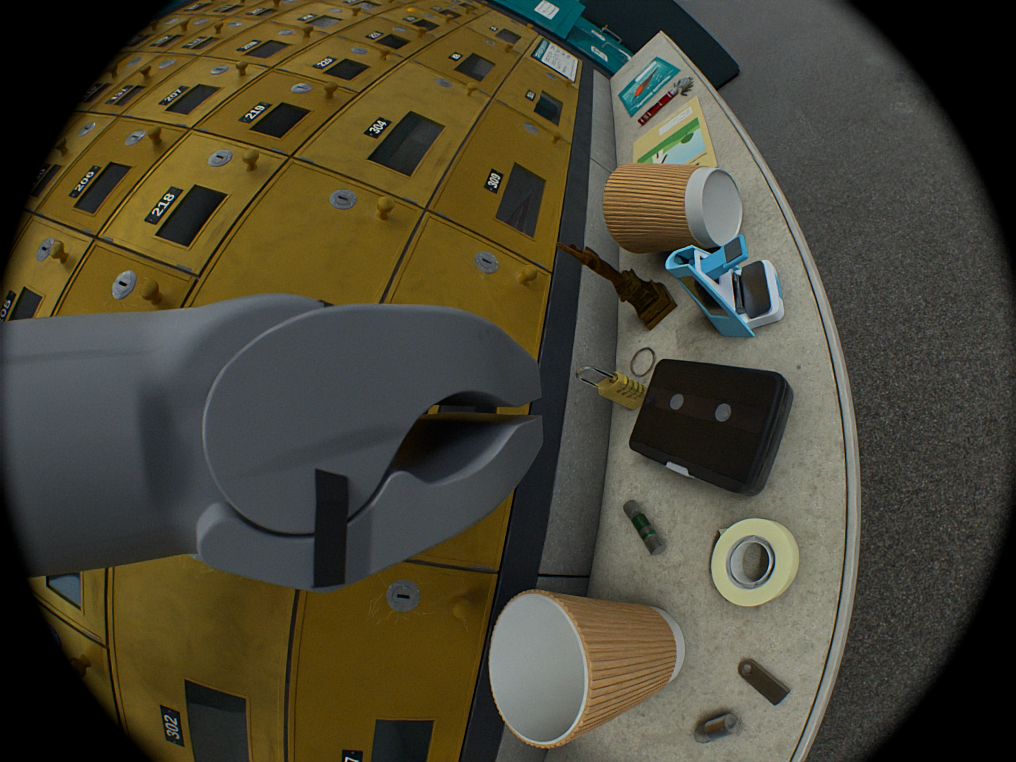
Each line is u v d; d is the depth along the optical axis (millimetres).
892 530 381
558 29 642
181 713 92
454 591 230
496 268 317
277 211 221
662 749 142
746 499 191
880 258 516
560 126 462
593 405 338
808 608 123
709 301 226
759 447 170
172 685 99
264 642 152
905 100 311
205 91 227
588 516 305
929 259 376
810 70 661
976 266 244
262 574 50
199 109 181
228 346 56
